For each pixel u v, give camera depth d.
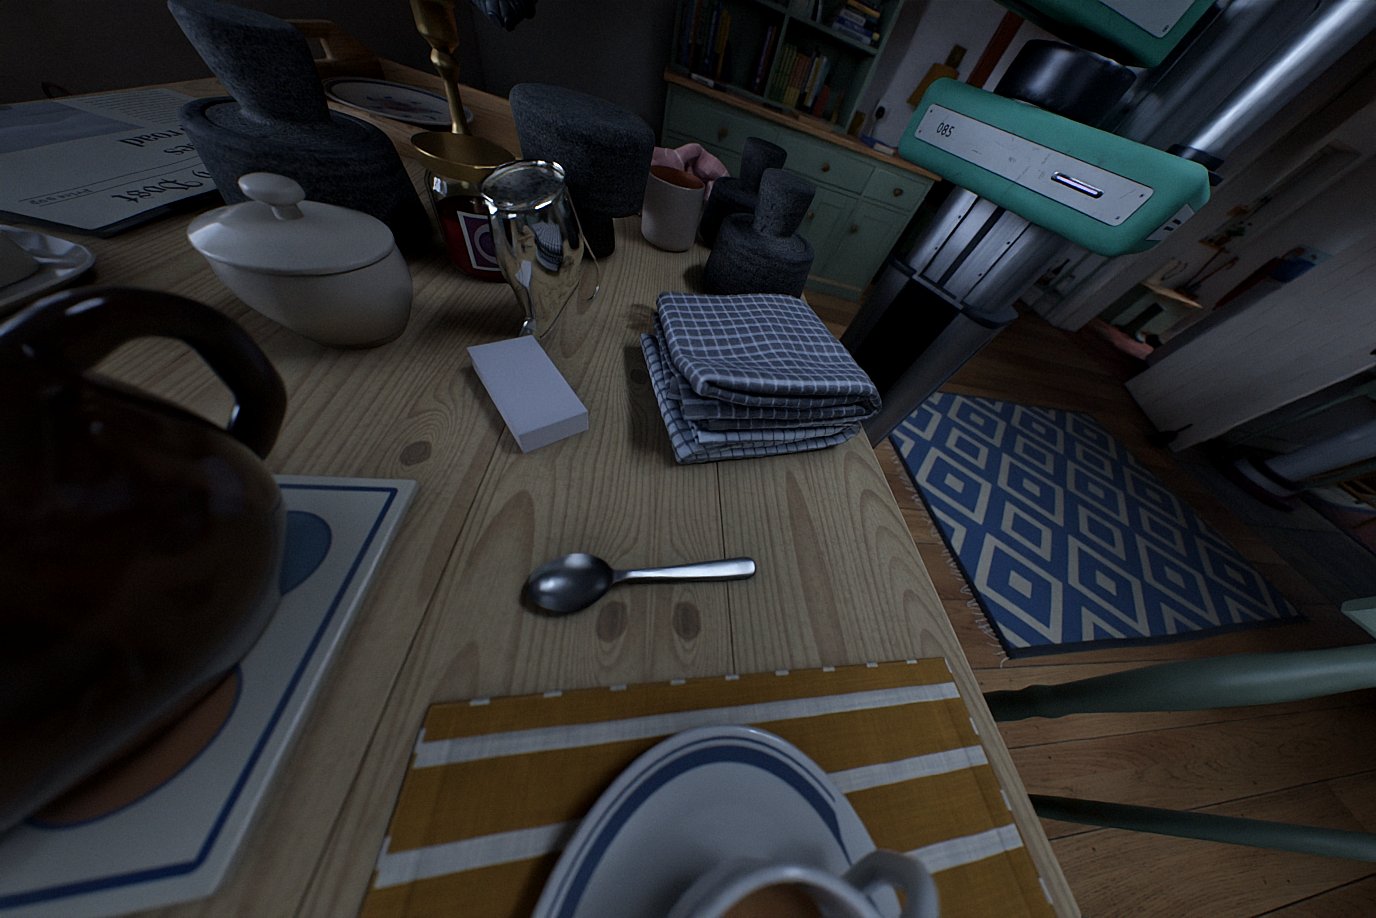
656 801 0.133
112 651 0.081
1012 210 0.448
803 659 0.193
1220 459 2.373
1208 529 1.823
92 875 0.098
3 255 0.197
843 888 0.093
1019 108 0.412
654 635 0.181
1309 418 2.554
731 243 0.381
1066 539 1.470
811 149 1.798
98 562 0.080
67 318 0.097
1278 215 3.663
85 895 0.096
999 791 0.176
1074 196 0.395
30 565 0.072
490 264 0.314
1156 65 0.398
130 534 0.085
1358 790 1.090
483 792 0.131
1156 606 1.360
